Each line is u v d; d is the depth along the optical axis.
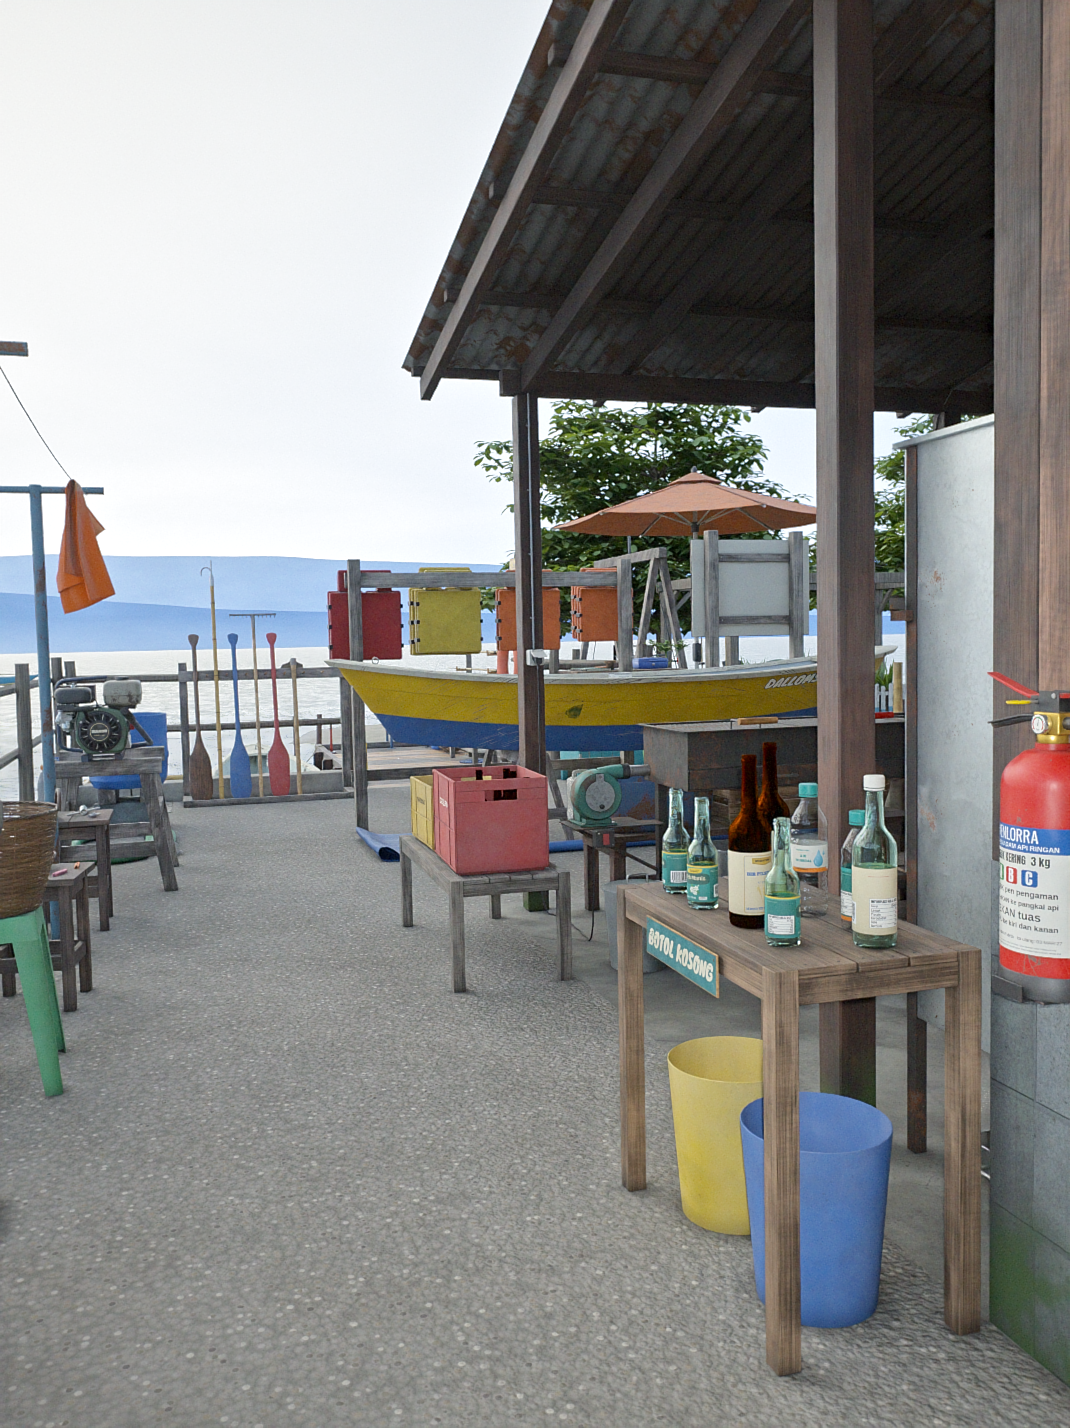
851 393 2.392
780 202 3.543
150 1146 2.599
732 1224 2.157
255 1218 2.261
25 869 2.906
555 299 4.311
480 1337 1.857
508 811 3.771
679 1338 1.843
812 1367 1.762
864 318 2.391
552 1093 2.853
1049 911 1.519
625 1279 2.016
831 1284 1.850
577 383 4.723
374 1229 2.208
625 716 6.294
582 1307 1.934
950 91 3.303
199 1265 2.093
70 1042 3.303
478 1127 2.662
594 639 7.365
